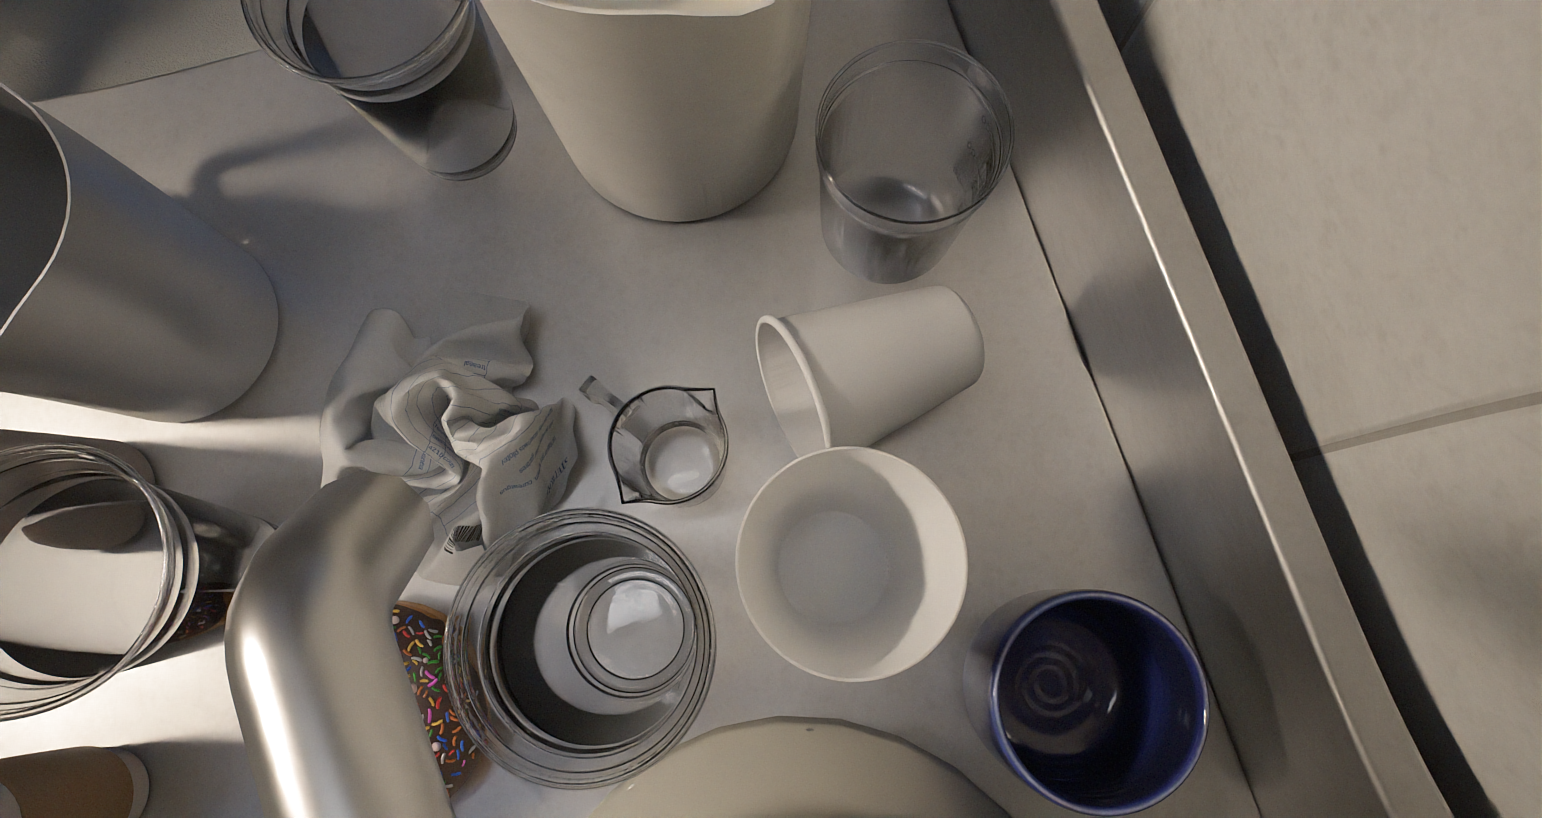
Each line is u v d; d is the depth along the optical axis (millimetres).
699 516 445
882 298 415
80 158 336
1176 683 373
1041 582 436
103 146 489
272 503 451
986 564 438
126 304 356
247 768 427
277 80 495
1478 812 343
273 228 479
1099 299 423
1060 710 418
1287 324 357
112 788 398
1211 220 387
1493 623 303
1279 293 356
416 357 458
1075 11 382
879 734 410
